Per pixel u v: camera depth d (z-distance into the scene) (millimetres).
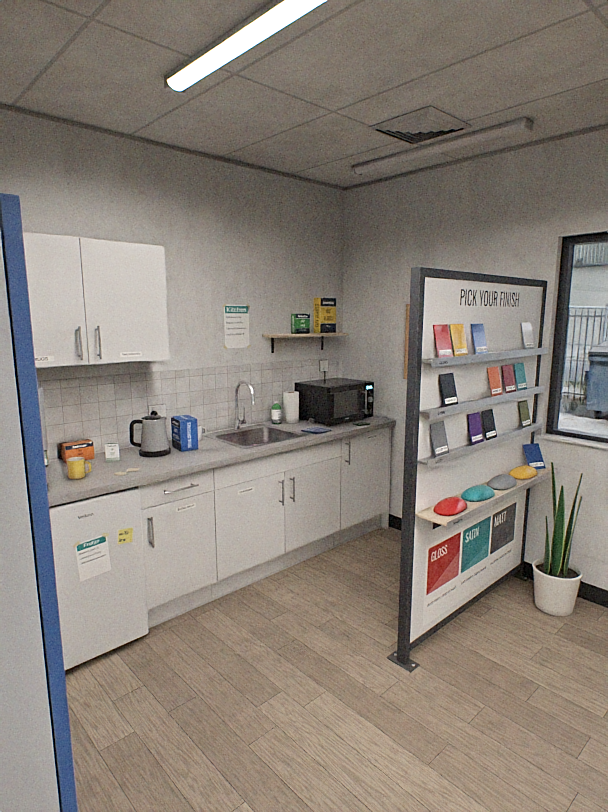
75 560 2379
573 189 2880
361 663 2531
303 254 3892
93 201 2810
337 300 4208
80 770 1935
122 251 2636
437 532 2570
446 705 2259
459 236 3420
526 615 2936
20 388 459
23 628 486
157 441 2914
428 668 2495
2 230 434
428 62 2061
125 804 1801
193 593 2988
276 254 3717
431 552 2555
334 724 2153
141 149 2952
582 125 2744
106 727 2137
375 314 4020
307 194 3841
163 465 2753
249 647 2652
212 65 1989
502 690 2349
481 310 2575
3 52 1984
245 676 2439
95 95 2372
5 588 471
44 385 2757
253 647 2652
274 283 3740
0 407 448
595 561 3039
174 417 3081
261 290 3668
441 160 3366
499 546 3089
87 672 2466
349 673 2460
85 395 2912
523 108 2519
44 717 511
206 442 3251
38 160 2604
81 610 2431
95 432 2979
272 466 3189
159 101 2439
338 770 1936
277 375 3865
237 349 3594
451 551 2693
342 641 2701
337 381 3974
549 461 3166
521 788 1863
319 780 1894
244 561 3136
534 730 2123
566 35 1862
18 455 463
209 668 2494
